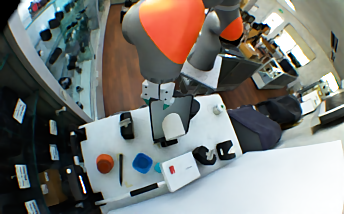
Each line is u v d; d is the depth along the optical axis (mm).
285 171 273
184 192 430
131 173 455
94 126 445
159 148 521
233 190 320
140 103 1644
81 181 266
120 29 1887
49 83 270
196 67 787
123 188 427
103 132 455
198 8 123
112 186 413
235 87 2207
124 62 1719
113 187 414
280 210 152
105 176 414
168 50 176
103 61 1593
